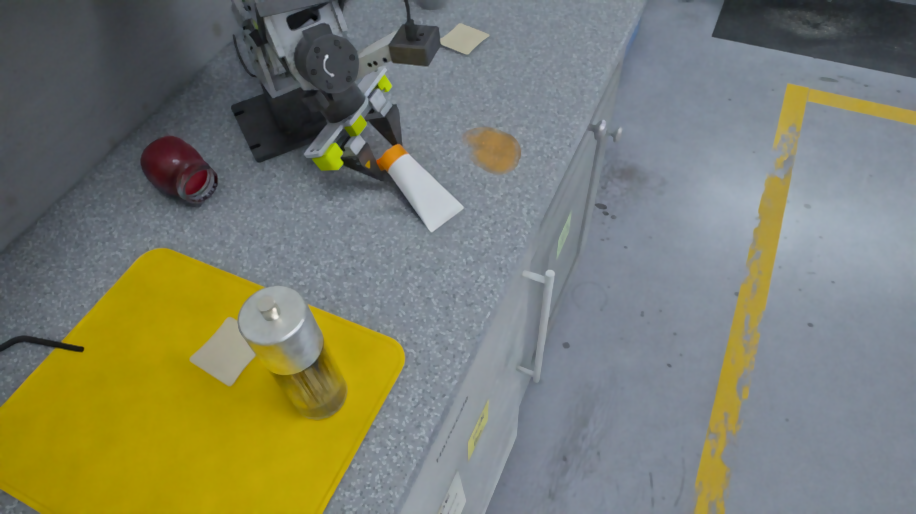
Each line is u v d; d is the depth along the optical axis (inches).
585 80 34.61
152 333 26.11
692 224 72.67
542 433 58.70
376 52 24.73
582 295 67.63
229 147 32.87
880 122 81.09
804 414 58.46
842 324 63.88
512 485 55.99
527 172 30.64
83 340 26.08
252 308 18.93
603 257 70.51
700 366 61.93
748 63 89.68
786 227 71.68
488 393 34.36
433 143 32.23
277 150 32.00
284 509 21.54
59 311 27.13
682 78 88.46
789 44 91.51
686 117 83.59
